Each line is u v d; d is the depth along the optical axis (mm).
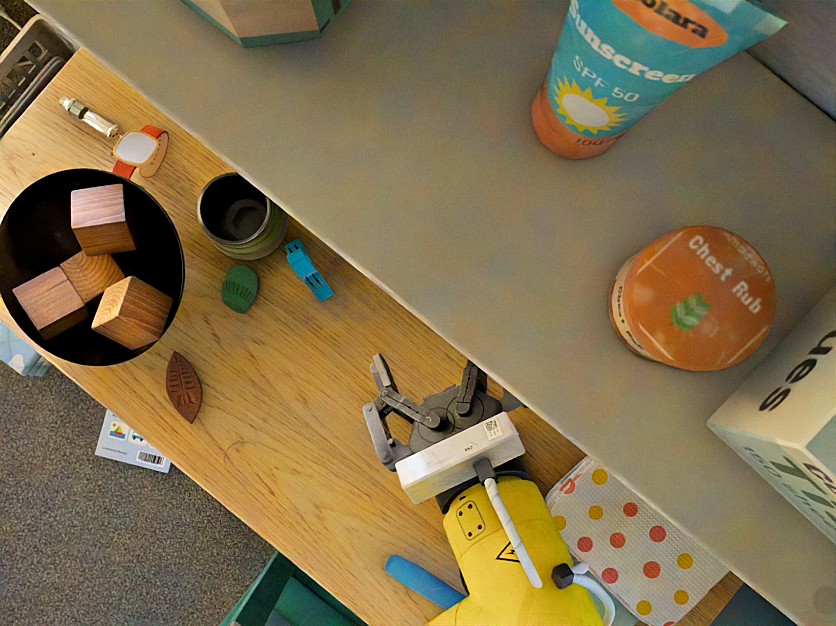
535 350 348
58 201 844
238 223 882
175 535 1649
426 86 354
